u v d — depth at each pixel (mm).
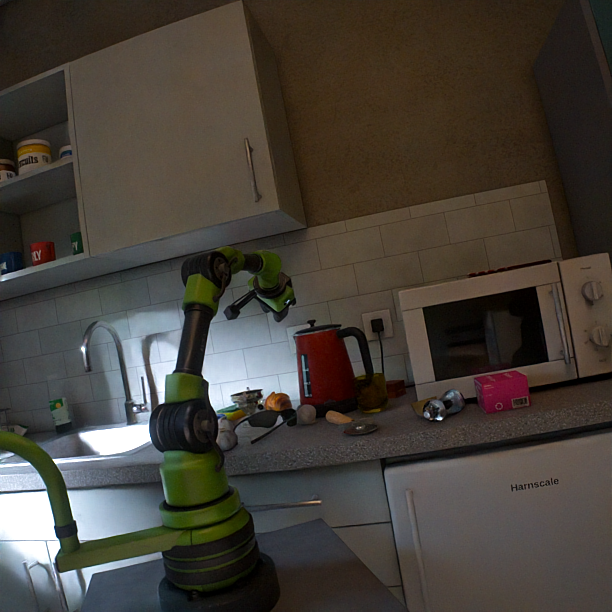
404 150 1541
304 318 1599
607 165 1094
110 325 1612
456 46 1505
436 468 918
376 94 1558
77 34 1790
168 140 1343
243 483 1036
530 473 883
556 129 1383
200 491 671
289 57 1616
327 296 1584
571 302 1021
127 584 803
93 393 1757
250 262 939
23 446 623
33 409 1815
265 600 659
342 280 1575
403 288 1537
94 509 1113
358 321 1565
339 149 1582
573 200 1378
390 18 1547
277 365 1617
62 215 1756
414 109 1534
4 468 1203
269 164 1284
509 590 887
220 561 647
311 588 710
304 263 1599
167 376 721
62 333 1785
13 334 1834
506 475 891
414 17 1531
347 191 1577
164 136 1346
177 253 1616
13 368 1834
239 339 1643
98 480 1064
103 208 1384
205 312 784
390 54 1548
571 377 1021
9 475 1118
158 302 1702
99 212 1387
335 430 1073
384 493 977
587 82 1090
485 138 1490
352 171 1574
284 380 1612
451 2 1507
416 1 1530
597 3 1006
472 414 975
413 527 883
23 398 1825
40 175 1466
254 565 693
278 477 1021
